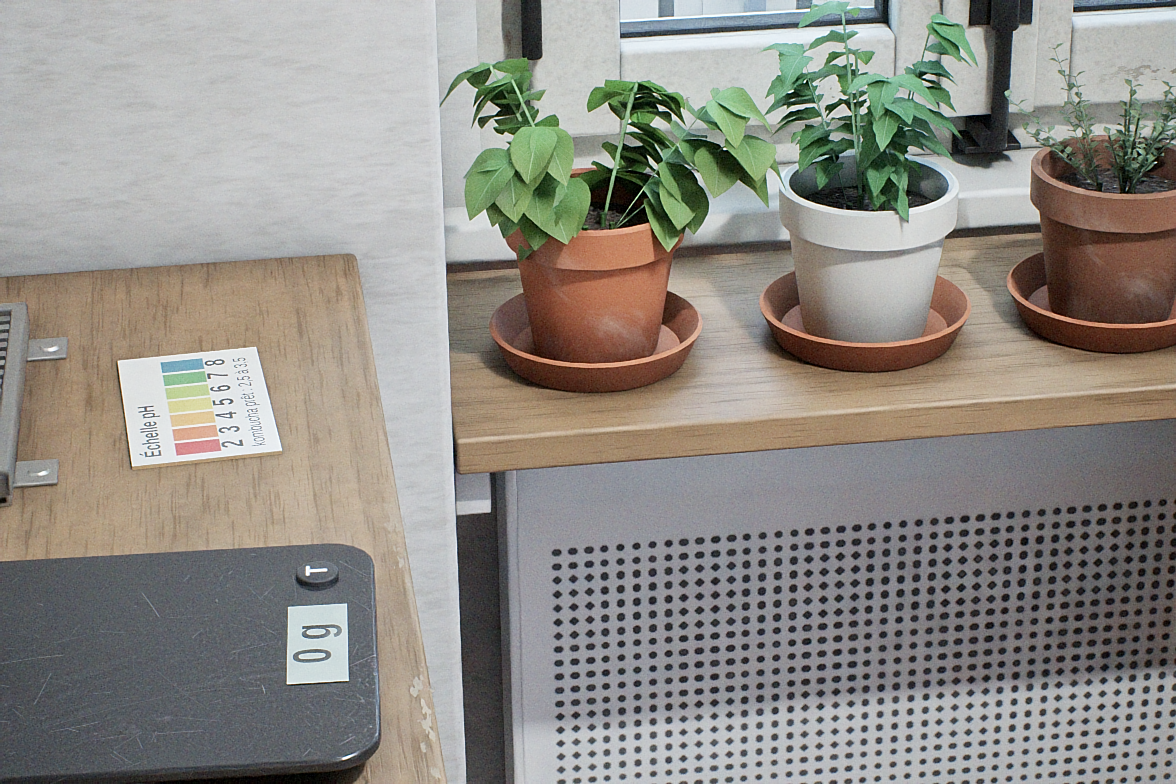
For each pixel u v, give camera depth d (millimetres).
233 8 1428
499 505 1862
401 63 1455
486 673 1978
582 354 1631
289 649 1073
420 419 1547
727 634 1884
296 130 1462
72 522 1211
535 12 1776
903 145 1586
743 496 1839
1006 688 1937
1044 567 1898
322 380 1342
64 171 1454
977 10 1813
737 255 1814
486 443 1574
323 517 1212
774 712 1917
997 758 1963
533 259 1602
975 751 1957
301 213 1483
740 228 1816
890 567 1880
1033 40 1832
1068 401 1617
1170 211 1629
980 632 1914
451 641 1614
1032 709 1949
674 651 1884
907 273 1631
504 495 1818
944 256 1807
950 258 1804
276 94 1452
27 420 1305
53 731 1022
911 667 1918
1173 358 1657
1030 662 1930
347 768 1006
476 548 1932
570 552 1838
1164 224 1631
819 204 1673
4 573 1132
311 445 1277
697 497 1834
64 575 1130
